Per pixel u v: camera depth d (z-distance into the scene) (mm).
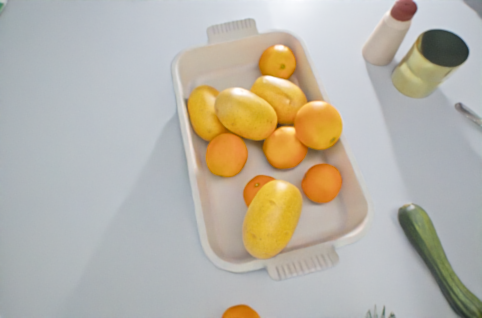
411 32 560
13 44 576
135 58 554
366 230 345
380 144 470
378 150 466
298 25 575
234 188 439
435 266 375
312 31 568
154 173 461
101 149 480
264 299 387
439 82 458
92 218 436
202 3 606
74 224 433
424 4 587
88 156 476
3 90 533
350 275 395
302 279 395
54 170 468
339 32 565
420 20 571
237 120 380
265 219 311
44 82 538
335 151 413
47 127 500
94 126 498
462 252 403
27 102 521
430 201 431
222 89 510
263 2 602
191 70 496
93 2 617
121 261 411
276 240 309
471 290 384
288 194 322
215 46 469
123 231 427
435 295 383
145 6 608
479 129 475
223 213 425
